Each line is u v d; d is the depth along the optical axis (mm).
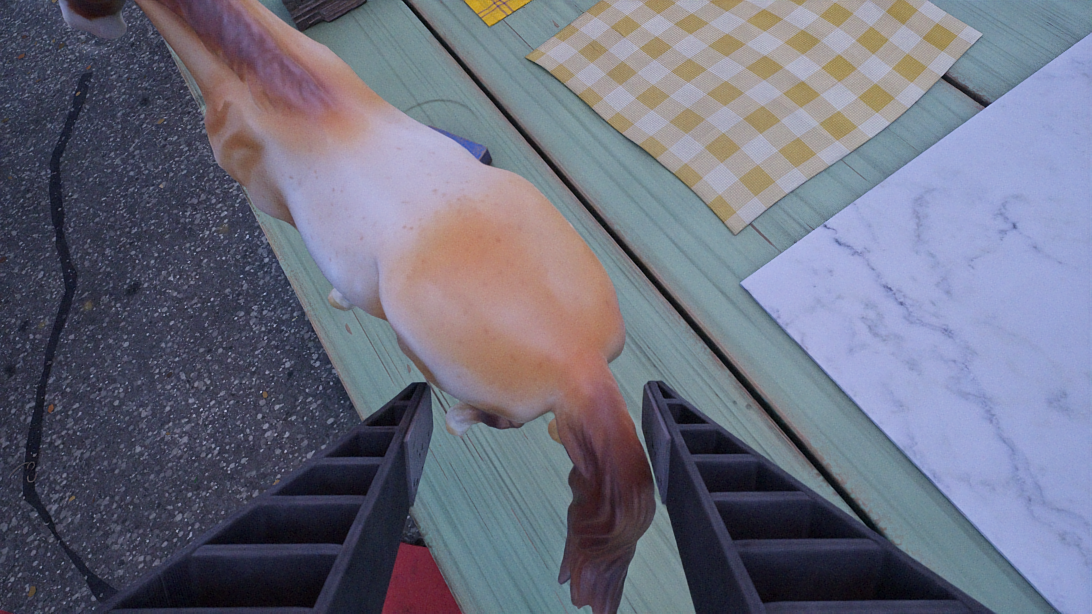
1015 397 277
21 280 1327
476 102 412
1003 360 284
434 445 320
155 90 1505
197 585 99
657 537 283
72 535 1061
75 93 1554
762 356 308
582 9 429
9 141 1527
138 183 1383
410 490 139
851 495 276
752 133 361
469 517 302
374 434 137
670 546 280
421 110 418
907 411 283
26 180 1456
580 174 373
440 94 421
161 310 1225
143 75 1537
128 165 1413
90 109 1520
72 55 1624
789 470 284
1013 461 267
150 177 1384
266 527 112
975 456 270
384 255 131
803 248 324
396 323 129
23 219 1404
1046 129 327
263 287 1202
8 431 1173
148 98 1497
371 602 108
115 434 1128
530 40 426
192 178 1359
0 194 1453
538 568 287
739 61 385
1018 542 254
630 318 329
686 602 270
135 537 1038
